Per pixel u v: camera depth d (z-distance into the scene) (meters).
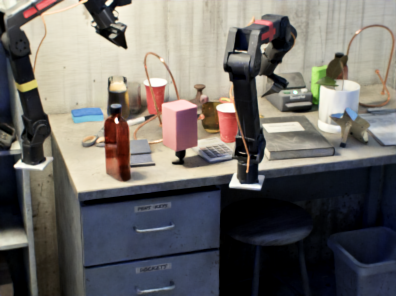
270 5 3.016
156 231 2.494
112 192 2.379
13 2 2.423
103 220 2.429
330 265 3.487
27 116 2.444
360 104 3.015
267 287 3.328
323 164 2.552
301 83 3.009
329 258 3.512
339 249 2.932
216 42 3.008
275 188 3.248
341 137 2.738
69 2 2.802
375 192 3.369
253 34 2.171
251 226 2.796
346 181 3.333
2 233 2.782
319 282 3.366
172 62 2.987
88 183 2.396
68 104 2.932
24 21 2.327
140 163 2.503
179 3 2.914
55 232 3.099
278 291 3.302
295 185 3.270
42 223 3.071
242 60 2.180
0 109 2.859
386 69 3.255
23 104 2.433
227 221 2.828
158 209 2.468
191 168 2.499
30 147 2.464
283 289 3.315
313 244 3.462
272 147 2.576
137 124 2.838
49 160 2.522
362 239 3.065
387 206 3.434
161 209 2.471
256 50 2.170
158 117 2.803
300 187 3.280
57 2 2.362
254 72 2.184
